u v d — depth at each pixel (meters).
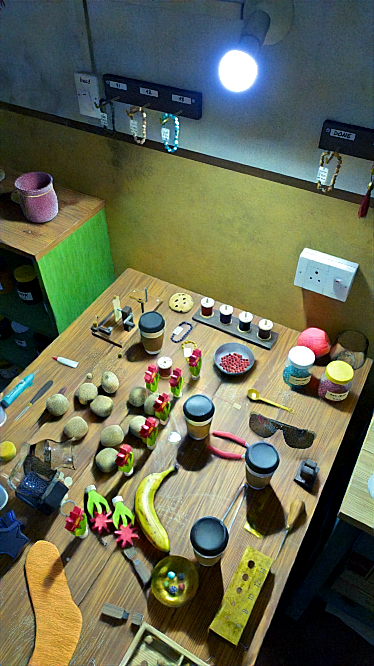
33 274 1.419
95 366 1.187
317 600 1.541
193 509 0.936
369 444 0.975
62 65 1.094
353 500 0.895
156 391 1.118
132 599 0.828
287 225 1.068
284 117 0.913
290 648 1.452
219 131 1.002
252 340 1.225
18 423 1.074
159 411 1.012
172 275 1.375
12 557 0.855
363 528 0.878
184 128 1.040
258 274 1.206
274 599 0.826
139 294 1.349
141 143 1.039
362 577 1.157
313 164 0.945
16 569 0.863
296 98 0.879
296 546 0.887
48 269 1.216
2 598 0.831
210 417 0.969
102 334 1.244
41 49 1.095
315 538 1.675
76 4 0.966
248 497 0.952
